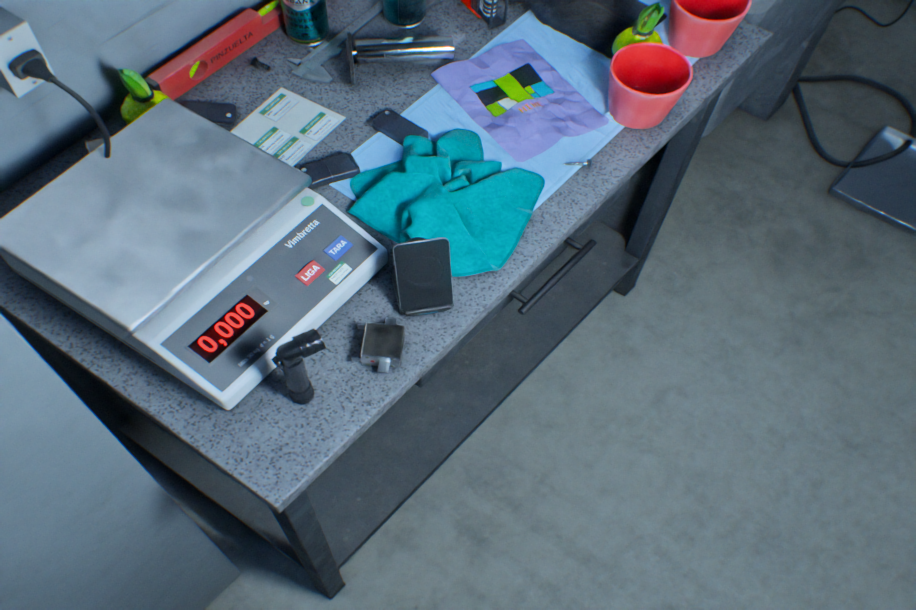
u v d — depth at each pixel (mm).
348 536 1740
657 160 1931
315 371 1151
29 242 1108
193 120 1206
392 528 1928
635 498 1966
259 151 1181
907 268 2265
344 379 1146
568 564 1894
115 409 1791
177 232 1117
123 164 1168
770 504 1962
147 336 1075
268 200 1142
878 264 2270
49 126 1280
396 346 1137
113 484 1134
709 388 2097
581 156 1326
